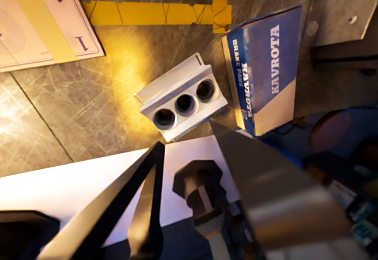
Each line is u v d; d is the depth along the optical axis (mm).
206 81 132
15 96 133
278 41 132
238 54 142
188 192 404
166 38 148
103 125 169
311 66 222
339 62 180
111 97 158
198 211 375
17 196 331
